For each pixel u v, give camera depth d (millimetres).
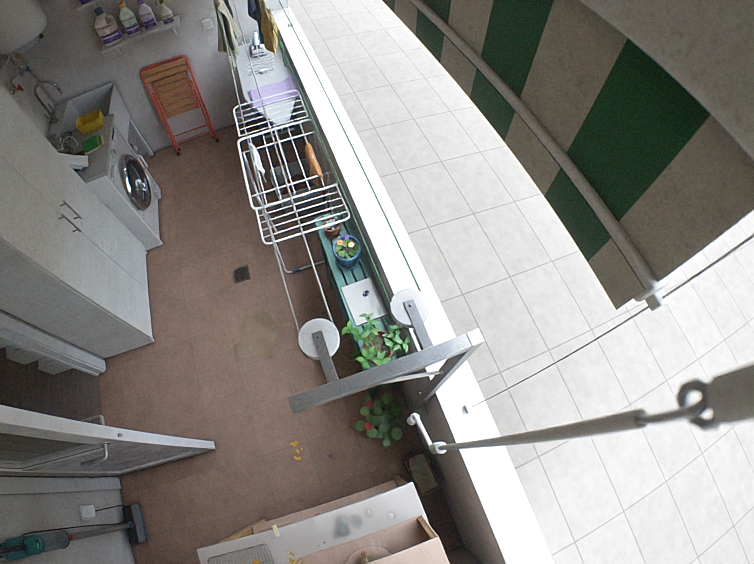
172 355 2403
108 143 2130
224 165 3159
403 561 885
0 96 1270
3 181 1244
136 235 2593
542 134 482
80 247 1788
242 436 2179
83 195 1937
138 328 2229
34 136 1519
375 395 2300
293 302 2579
